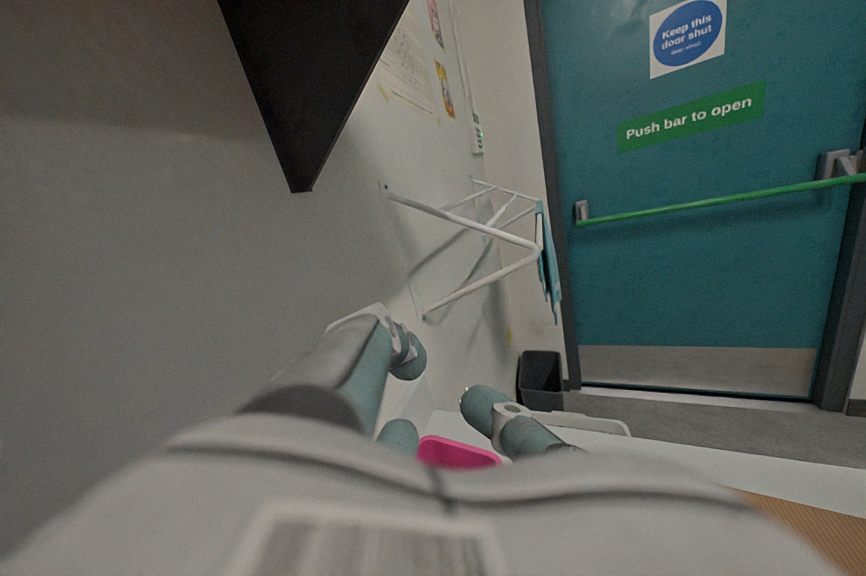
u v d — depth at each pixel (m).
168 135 0.183
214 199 0.204
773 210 0.967
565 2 0.984
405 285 0.451
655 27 0.920
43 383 0.128
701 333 1.192
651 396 1.329
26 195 0.130
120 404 0.149
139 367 0.158
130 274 0.159
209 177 0.202
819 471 0.261
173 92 0.188
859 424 1.010
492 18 1.037
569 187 1.188
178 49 0.194
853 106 0.821
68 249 0.139
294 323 0.253
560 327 1.376
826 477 0.255
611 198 1.143
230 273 0.208
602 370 1.429
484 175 1.196
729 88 0.904
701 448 0.304
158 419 0.163
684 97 0.953
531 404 1.222
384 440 0.118
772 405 1.147
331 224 0.312
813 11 0.788
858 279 0.914
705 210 1.039
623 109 1.027
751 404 1.173
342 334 0.055
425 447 0.340
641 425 1.209
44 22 0.141
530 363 1.475
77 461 0.134
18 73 0.132
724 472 0.278
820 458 0.943
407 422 0.126
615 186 1.122
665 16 0.902
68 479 0.131
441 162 0.688
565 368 1.447
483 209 1.094
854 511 0.231
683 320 1.201
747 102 0.900
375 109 0.427
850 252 0.906
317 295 0.282
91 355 0.142
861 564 0.202
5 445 0.118
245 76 0.237
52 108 0.140
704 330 1.183
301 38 0.217
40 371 0.128
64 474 0.131
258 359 0.220
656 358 1.301
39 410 0.126
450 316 0.623
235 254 0.213
